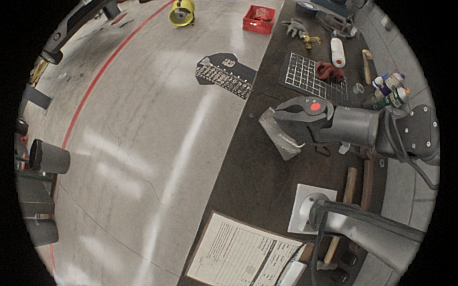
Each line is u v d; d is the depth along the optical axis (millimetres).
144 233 1183
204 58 1549
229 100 1416
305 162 395
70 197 1269
